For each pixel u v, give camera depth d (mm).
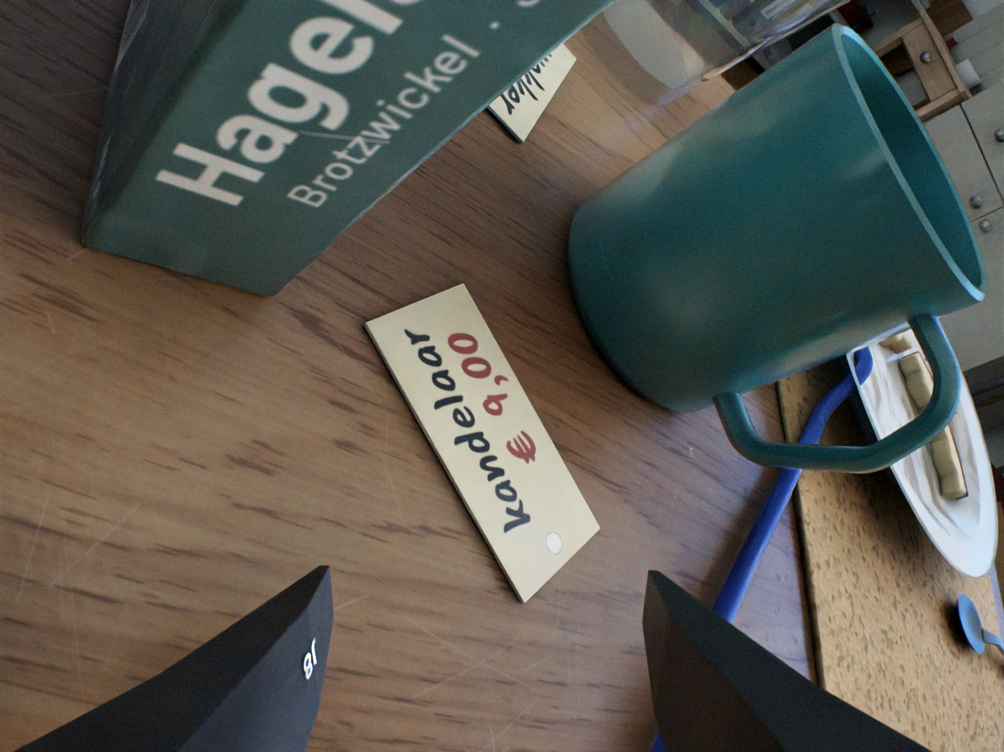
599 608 189
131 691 81
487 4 95
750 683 87
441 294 189
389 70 103
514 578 172
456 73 105
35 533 110
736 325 199
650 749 183
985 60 2349
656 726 187
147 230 129
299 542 141
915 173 224
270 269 145
